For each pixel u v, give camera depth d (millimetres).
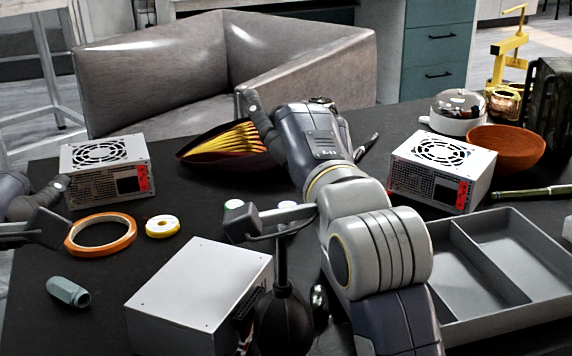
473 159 785
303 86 1510
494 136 924
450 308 561
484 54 4052
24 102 3316
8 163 2363
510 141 917
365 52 1758
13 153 2368
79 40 2422
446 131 1015
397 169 835
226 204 734
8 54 4124
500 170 846
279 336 488
